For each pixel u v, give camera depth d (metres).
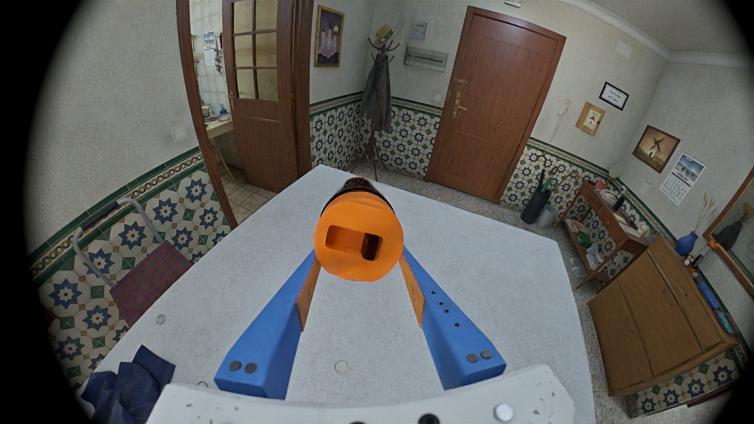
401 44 1.967
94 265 0.328
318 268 0.145
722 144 0.593
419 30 1.792
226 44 1.234
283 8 1.043
